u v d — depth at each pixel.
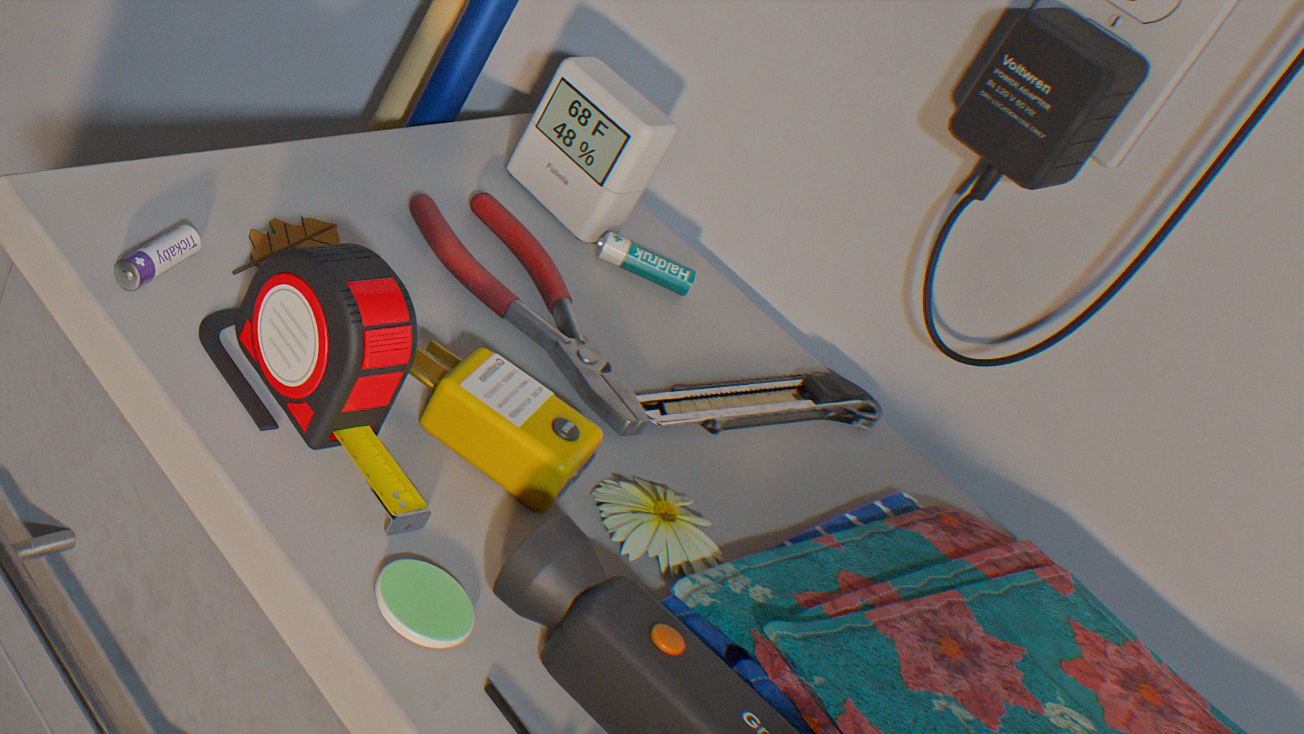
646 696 0.621
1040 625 0.714
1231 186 0.740
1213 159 0.745
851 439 0.842
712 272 0.934
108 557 0.805
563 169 0.922
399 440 0.743
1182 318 0.761
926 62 0.848
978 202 0.833
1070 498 0.808
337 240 0.852
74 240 0.794
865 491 0.810
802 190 0.910
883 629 0.683
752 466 0.801
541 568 0.651
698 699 0.613
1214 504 0.757
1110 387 0.789
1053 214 0.804
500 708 0.630
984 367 0.837
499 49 1.077
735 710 0.615
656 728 0.620
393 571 0.667
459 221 0.903
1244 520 0.747
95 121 1.455
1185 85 0.752
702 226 0.964
